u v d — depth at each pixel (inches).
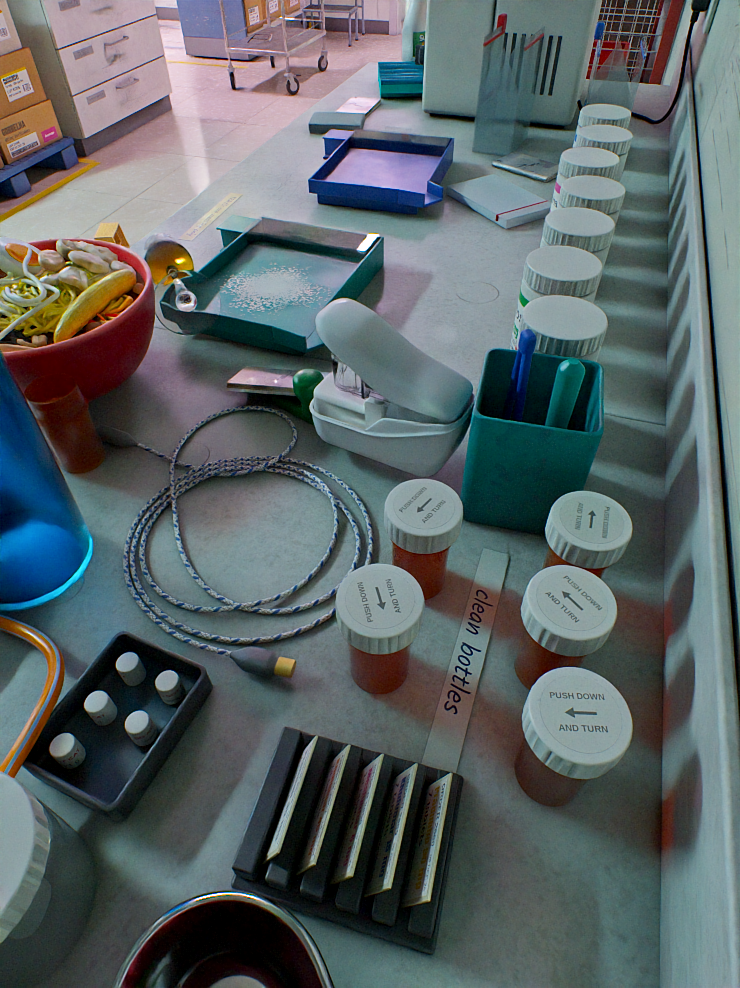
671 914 10.95
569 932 11.35
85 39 129.49
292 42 168.86
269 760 13.48
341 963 11.06
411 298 26.73
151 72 149.34
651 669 14.89
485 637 15.47
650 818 12.65
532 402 18.17
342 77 180.81
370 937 11.32
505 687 14.60
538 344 17.86
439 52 40.52
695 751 11.61
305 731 13.91
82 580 16.76
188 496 18.85
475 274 28.14
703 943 9.50
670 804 12.24
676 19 58.31
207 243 30.42
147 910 11.62
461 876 11.97
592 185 24.77
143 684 14.54
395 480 19.26
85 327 19.63
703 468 15.37
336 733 13.88
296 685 14.66
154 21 146.47
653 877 11.94
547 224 22.52
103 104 137.36
